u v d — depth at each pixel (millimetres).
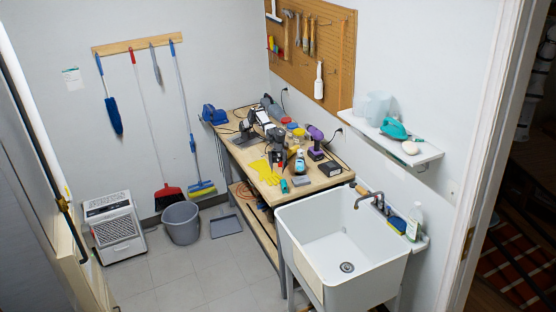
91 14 2461
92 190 2994
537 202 3143
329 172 2291
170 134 3069
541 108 3303
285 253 2194
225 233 3250
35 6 2307
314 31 2306
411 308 2205
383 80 1881
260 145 2675
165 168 3184
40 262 1406
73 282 1667
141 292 2784
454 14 1409
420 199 1871
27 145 1636
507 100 1348
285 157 2089
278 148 2097
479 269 2798
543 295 2422
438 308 1956
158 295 2756
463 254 1715
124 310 2658
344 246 2325
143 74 2774
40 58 2442
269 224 2955
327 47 2221
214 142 3273
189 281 2849
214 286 2799
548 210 3285
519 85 1322
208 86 3027
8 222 1290
